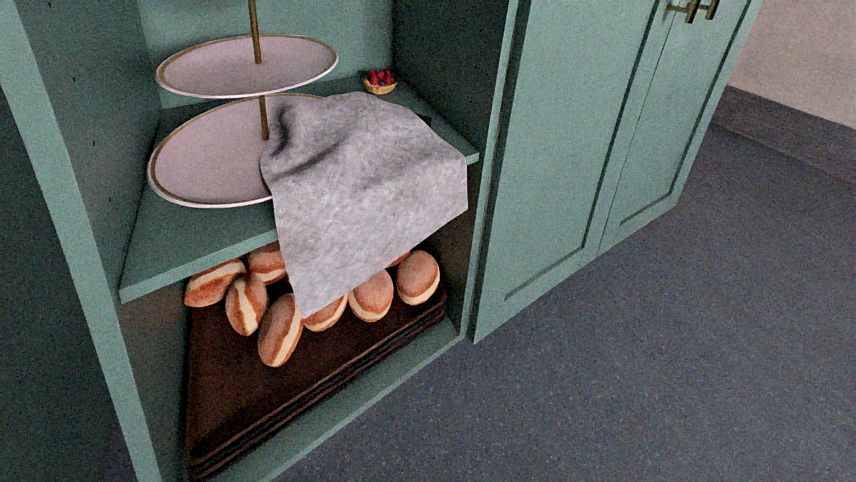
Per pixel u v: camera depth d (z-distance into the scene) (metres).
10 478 0.388
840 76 1.444
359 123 0.555
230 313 0.601
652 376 0.780
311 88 0.720
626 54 0.654
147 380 0.409
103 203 0.331
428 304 0.695
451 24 0.592
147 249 0.380
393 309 0.683
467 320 0.699
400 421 0.676
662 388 0.763
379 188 0.470
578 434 0.684
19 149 0.464
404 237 0.522
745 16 0.857
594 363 0.788
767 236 1.167
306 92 0.703
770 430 0.724
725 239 1.136
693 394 0.761
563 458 0.655
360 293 0.649
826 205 1.334
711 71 0.897
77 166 0.288
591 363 0.787
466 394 0.718
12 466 0.393
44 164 0.270
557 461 0.650
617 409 0.723
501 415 0.696
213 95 0.375
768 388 0.787
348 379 0.621
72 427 0.522
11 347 0.412
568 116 0.624
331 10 0.710
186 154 0.477
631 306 0.908
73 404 0.530
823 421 0.747
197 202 0.399
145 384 0.401
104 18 0.396
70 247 0.298
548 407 0.714
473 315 0.687
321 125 0.549
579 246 0.846
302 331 0.641
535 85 0.528
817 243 1.165
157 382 0.446
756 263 1.069
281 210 0.408
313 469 0.618
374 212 0.470
